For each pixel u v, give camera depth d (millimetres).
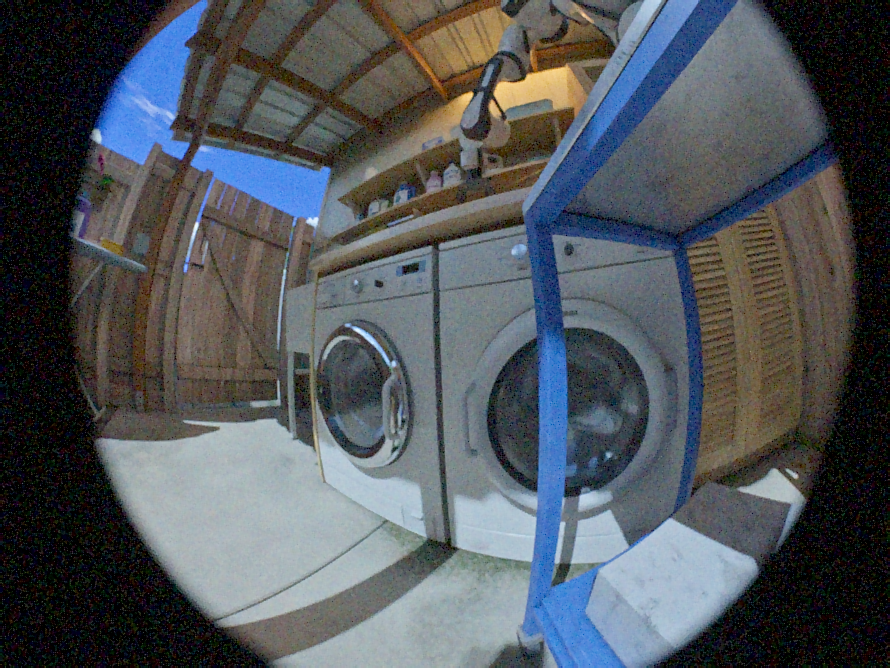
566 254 453
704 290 446
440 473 480
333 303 749
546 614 108
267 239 1570
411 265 621
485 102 492
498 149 1271
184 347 771
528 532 351
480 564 344
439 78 1570
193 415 659
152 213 520
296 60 891
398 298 625
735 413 300
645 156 152
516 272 497
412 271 616
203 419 690
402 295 619
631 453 293
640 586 64
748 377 299
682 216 238
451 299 555
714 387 368
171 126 491
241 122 1085
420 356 561
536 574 150
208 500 236
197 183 861
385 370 542
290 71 926
